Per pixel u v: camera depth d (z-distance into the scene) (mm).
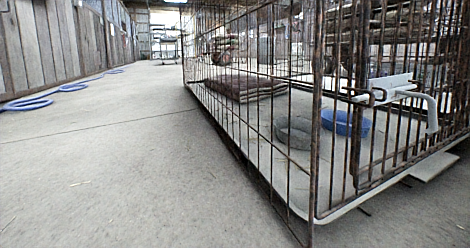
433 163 313
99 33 2845
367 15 181
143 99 976
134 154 436
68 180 353
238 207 276
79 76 2003
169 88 1261
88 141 513
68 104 932
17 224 262
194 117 672
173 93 1096
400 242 219
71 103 950
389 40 1082
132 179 348
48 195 316
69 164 406
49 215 275
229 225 248
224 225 249
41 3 1428
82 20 2213
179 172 363
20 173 380
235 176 345
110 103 919
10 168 399
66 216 272
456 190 292
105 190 322
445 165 307
